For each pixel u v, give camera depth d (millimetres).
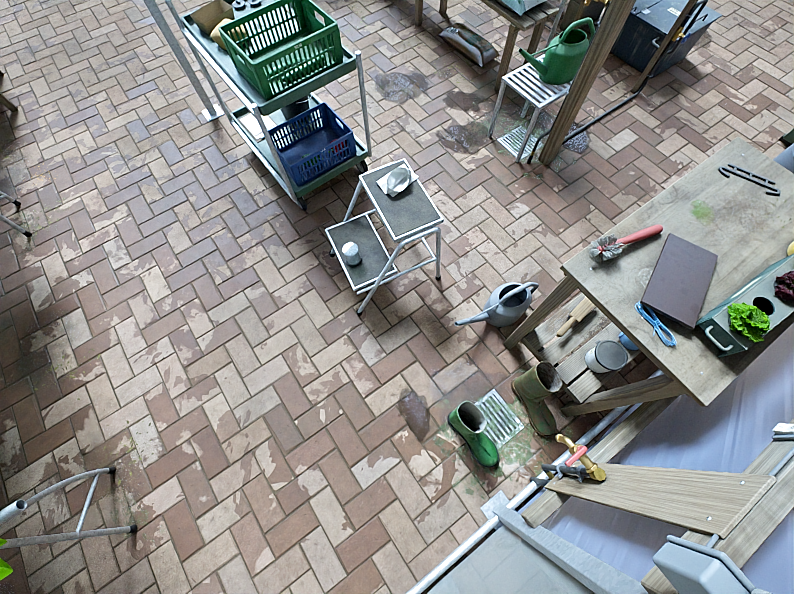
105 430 1705
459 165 2295
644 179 2223
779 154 2080
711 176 1178
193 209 2201
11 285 2018
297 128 2067
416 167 2294
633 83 2556
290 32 1647
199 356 1837
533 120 1998
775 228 1096
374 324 1887
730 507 575
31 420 1730
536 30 2314
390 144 2376
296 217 2162
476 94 2543
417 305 1924
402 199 1521
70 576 1483
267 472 1622
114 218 2185
